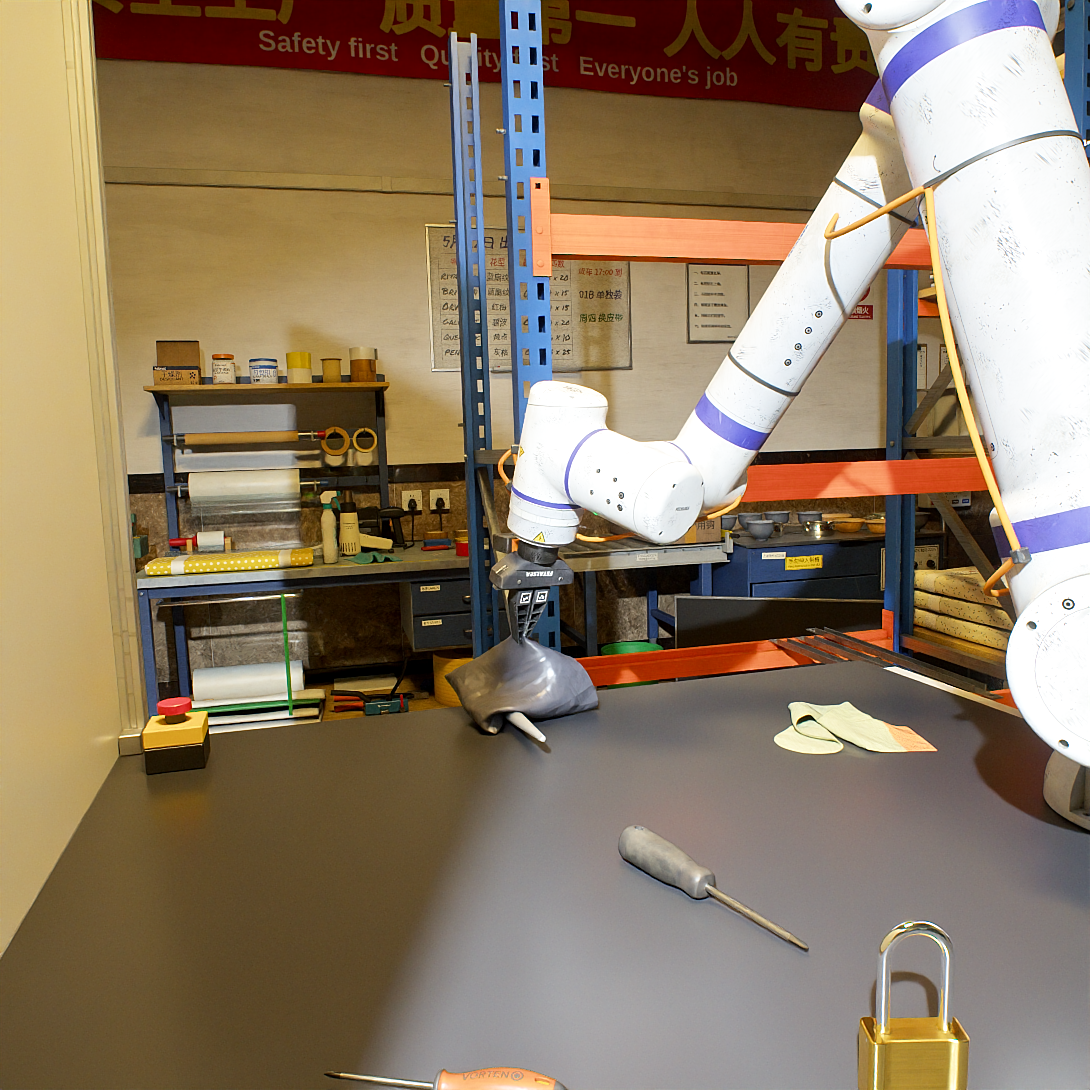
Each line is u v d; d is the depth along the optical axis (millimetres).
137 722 1136
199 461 3576
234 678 3426
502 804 923
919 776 960
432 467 3790
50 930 694
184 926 696
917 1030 481
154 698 2924
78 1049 549
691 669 2062
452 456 3837
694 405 4099
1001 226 674
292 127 3532
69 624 919
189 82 3418
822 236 936
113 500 1107
